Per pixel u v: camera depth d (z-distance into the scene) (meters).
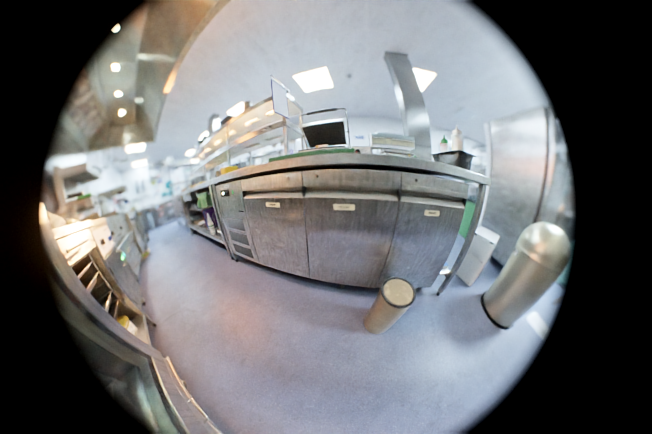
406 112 0.722
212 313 0.526
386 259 0.546
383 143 0.757
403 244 0.482
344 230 0.578
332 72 1.035
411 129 0.779
